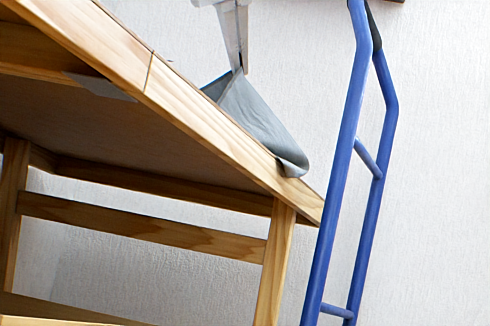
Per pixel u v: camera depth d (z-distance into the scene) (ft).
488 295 5.063
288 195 3.811
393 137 4.930
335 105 5.255
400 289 5.135
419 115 5.181
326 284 5.198
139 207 5.388
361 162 5.213
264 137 3.519
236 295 5.270
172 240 4.303
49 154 4.823
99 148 4.309
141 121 3.332
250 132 3.477
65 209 4.382
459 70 5.164
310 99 5.279
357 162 5.216
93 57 2.031
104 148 4.271
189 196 4.803
